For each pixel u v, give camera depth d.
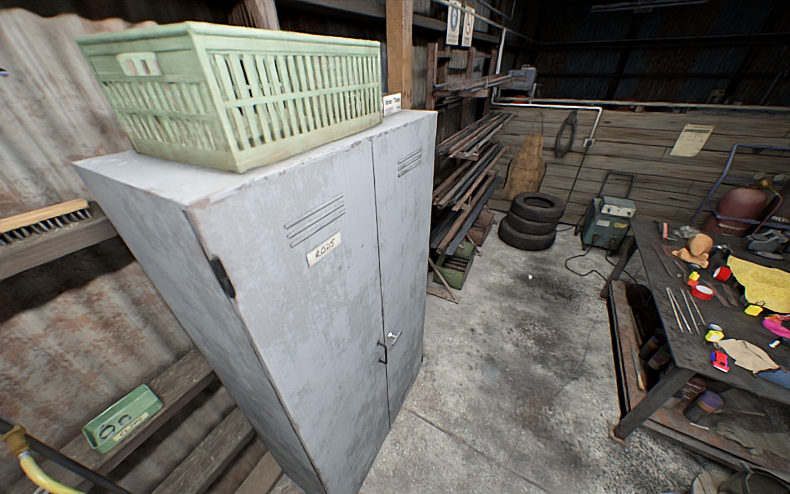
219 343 0.673
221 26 0.375
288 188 0.498
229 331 0.568
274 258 0.511
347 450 1.095
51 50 0.572
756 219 2.497
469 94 1.654
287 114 0.888
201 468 1.069
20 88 0.551
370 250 0.830
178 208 0.374
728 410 1.512
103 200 0.546
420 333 1.651
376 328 1.030
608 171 3.166
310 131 0.571
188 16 0.762
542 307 2.488
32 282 0.638
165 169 0.484
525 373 1.965
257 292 0.497
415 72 1.923
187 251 0.446
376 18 1.233
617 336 2.000
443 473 1.495
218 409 1.193
